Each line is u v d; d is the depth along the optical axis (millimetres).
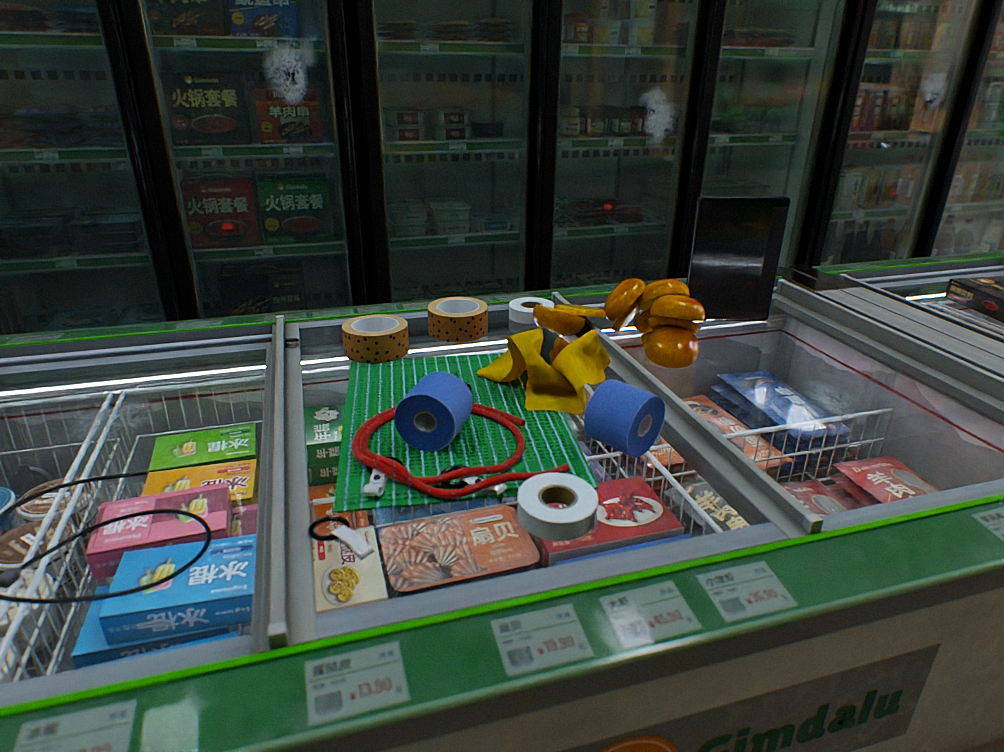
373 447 882
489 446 889
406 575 901
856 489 1210
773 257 1357
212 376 1248
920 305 1415
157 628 791
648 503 1030
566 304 1294
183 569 703
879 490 1167
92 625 811
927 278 1703
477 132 2502
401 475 795
